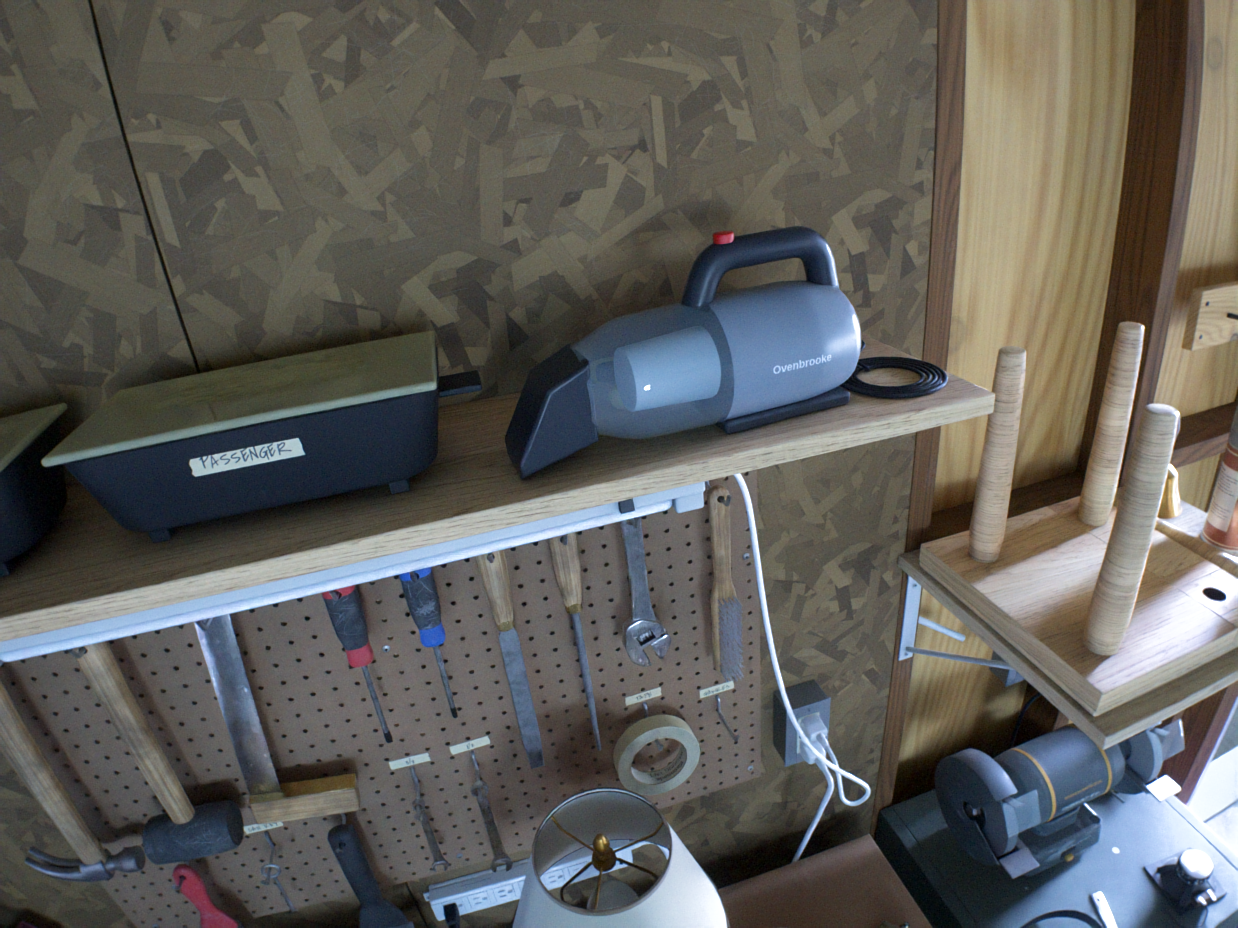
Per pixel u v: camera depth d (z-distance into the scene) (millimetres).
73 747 721
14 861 789
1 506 460
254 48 538
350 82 568
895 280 782
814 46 654
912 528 944
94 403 613
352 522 507
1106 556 660
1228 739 2016
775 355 533
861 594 969
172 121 543
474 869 995
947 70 697
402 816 883
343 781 788
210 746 766
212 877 848
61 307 574
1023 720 1354
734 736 901
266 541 496
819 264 560
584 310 702
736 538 840
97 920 862
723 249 530
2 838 770
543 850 781
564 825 784
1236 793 1834
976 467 1048
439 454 598
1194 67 772
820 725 960
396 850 907
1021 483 1090
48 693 687
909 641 1032
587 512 553
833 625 979
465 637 795
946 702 1271
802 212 721
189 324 610
